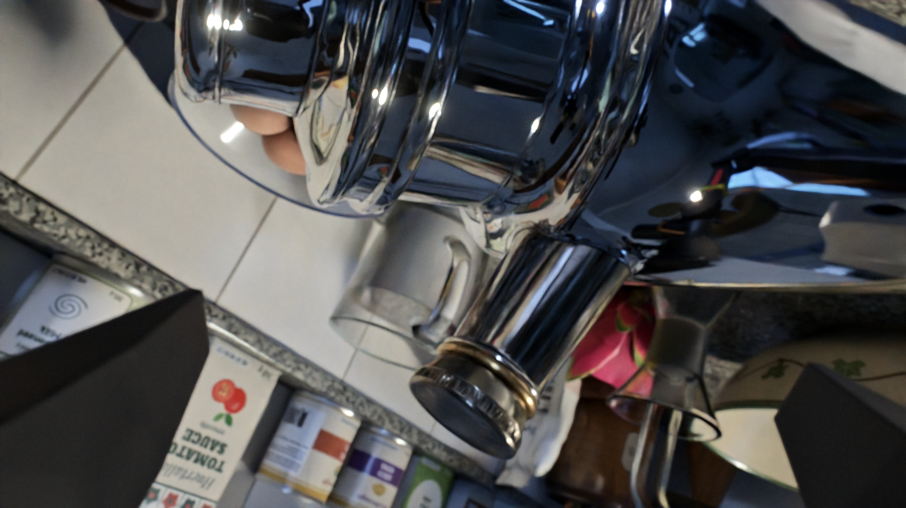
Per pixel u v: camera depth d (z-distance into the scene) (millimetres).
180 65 126
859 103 132
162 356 61
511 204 150
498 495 791
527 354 128
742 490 744
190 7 117
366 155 124
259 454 569
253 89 135
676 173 127
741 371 429
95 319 384
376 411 573
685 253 146
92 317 383
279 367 490
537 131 132
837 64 128
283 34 125
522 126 130
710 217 136
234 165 436
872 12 133
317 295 524
